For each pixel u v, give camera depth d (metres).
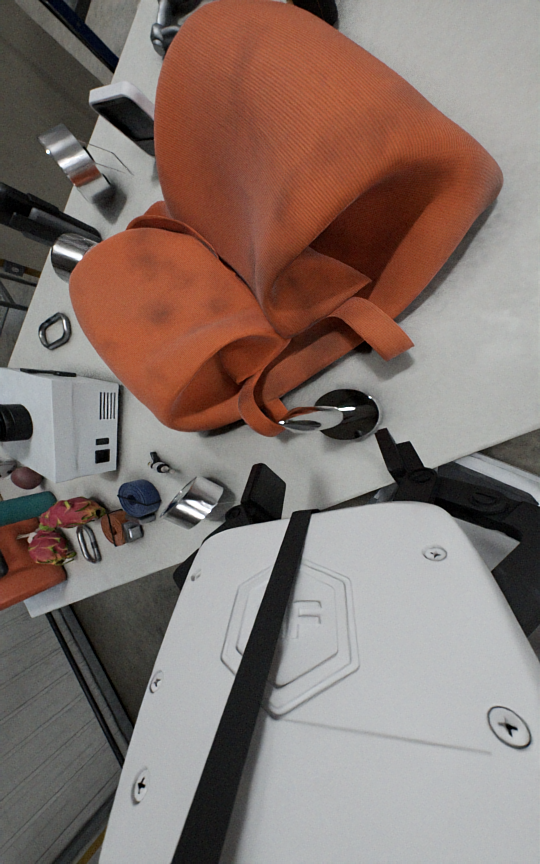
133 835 0.054
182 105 0.214
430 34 0.204
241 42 0.170
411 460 0.126
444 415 0.241
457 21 0.196
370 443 0.277
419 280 0.208
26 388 0.428
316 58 0.150
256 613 0.079
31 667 2.825
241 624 0.079
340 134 0.146
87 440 0.453
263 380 0.318
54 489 0.701
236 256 0.292
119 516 0.522
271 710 0.059
